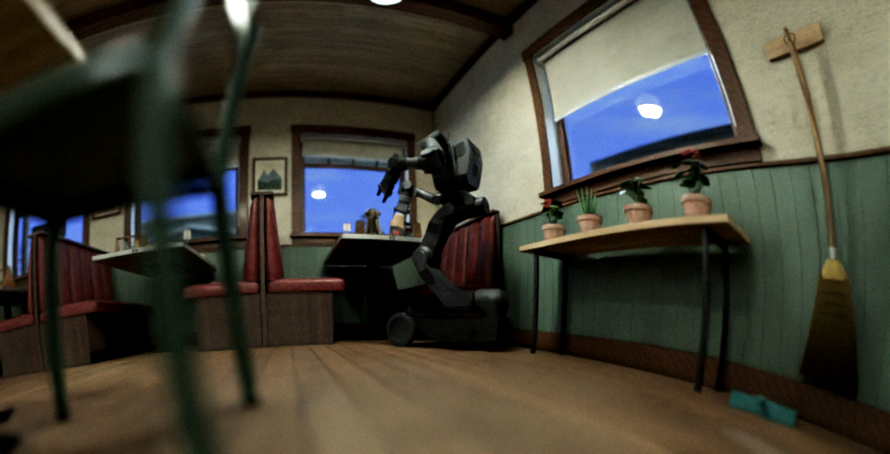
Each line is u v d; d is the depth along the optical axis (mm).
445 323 1823
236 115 463
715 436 411
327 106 2679
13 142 188
